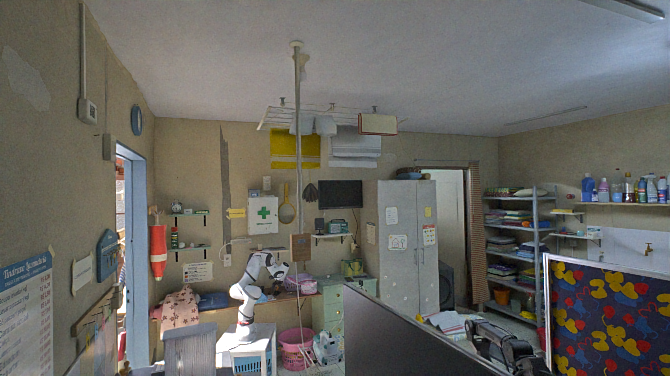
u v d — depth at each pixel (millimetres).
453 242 4971
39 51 929
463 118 3506
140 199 2615
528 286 4013
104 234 1479
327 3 1298
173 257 3139
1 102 749
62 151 1072
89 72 1339
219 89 2341
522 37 1627
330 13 1371
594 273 1225
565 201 3946
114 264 1608
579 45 1736
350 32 1542
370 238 3679
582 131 3756
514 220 4194
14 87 798
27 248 851
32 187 879
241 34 1536
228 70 1979
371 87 2373
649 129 3195
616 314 1163
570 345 1307
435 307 3775
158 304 2789
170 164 3146
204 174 3263
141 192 2619
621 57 1917
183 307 2744
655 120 3151
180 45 1634
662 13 1433
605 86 2471
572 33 1599
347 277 3544
